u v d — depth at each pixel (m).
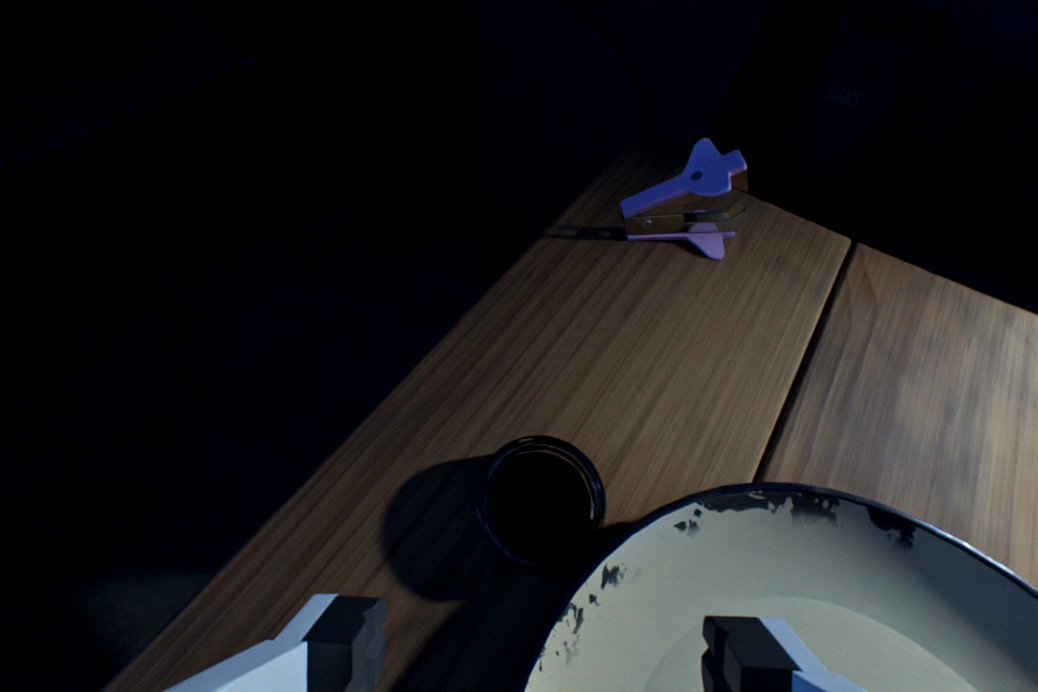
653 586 0.160
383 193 1.397
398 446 0.192
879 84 1.272
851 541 0.170
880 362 0.228
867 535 0.171
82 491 0.905
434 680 0.151
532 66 0.690
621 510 0.184
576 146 0.826
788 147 1.506
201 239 1.260
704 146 0.237
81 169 1.367
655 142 0.866
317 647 0.081
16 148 0.955
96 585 0.825
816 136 1.439
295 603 0.161
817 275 0.257
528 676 0.139
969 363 0.231
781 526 0.171
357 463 0.188
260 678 0.074
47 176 1.343
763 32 1.300
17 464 0.926
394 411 0.200
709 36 0.716
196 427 0.983
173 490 0.914
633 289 0.244
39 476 0.916
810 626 0.162
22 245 1.207
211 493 0.914
